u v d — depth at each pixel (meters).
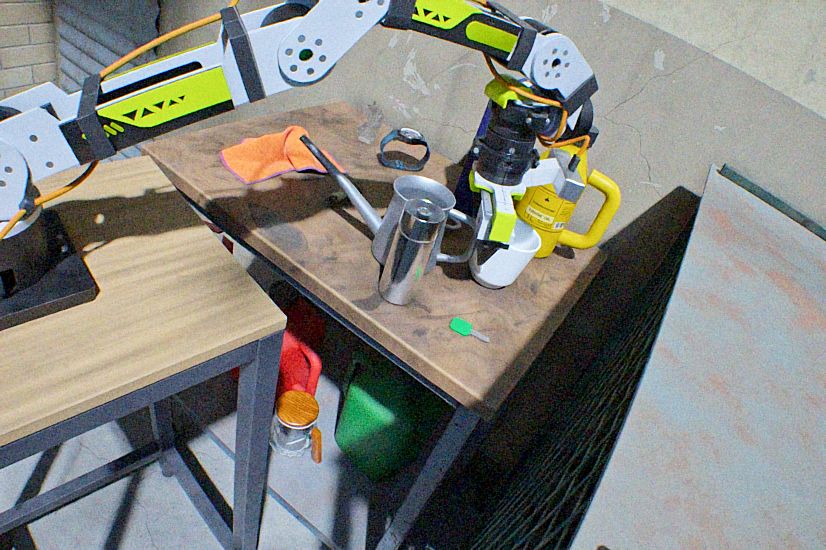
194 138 0.763
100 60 1.577
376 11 0.372
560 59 0.472
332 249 0.648
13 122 0.310
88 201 0.526
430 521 1.215
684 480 0.211
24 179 0.335
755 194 0.658
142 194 0.566
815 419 0.279
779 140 0.673
